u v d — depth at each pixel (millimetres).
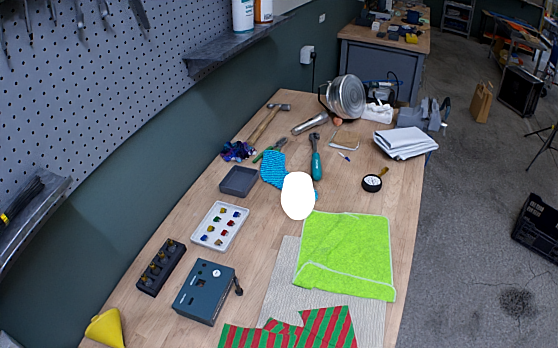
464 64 4604
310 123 1272
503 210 2253
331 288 772
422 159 1181
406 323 1615
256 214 956
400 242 898
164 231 889
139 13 547
